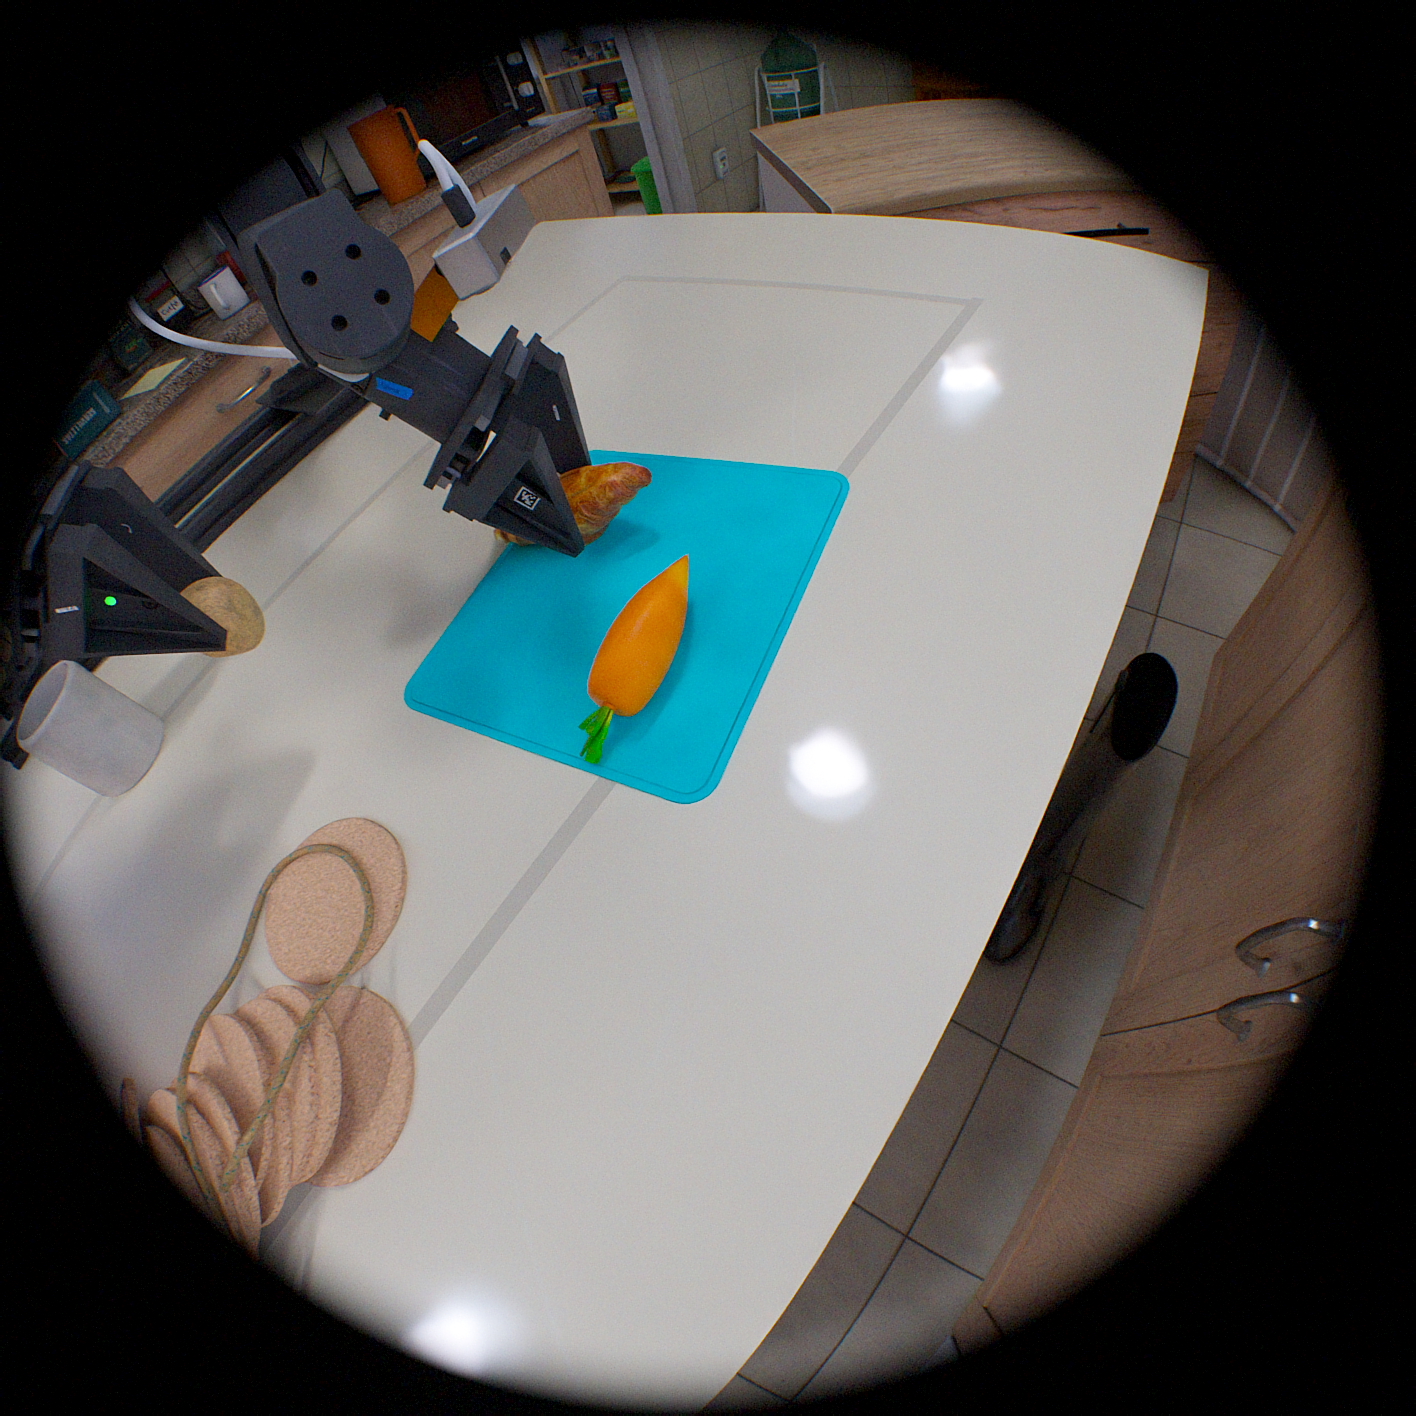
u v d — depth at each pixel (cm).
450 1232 24.1
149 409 98.6
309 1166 24.9
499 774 36.4
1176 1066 55.0
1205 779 86.3
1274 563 124.7
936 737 31.2
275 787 40.3
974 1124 88.6
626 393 55.6
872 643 35.0
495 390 34.0
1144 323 45.3
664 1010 27.4
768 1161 23.3
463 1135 26.3
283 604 51.5
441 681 41.3
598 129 337.0
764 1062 25.3
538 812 34.4
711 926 28.9
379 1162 26.1
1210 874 71.7
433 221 129.8
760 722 34.0
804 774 31.8
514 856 33.3
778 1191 22.6
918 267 57.1
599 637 40.0
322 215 22.5
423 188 128.1
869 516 40.3
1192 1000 59.1
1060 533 36.0
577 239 83.4
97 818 43.7
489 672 40.7
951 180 72.4
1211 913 66.3
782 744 33.0
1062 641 32.2
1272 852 57.0
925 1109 91.4
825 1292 80.9
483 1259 23.3
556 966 29.6
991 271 54.1
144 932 36.5
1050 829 88.8
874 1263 81.6
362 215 132.1
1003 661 32.5
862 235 63.7
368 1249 24.2
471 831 34.7
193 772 43.3
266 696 45.5
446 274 26.3
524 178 142.6
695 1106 25.0
